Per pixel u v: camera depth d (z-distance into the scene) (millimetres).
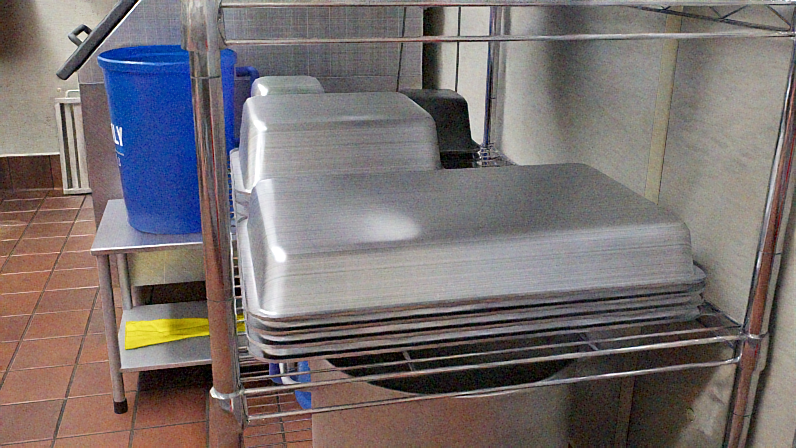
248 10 1888
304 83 1390
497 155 1597
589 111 1274
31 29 3097
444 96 1459
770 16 851
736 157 921
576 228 867
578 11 1289
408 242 822
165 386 1870
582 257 862
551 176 1055
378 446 939
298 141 1108
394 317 826
